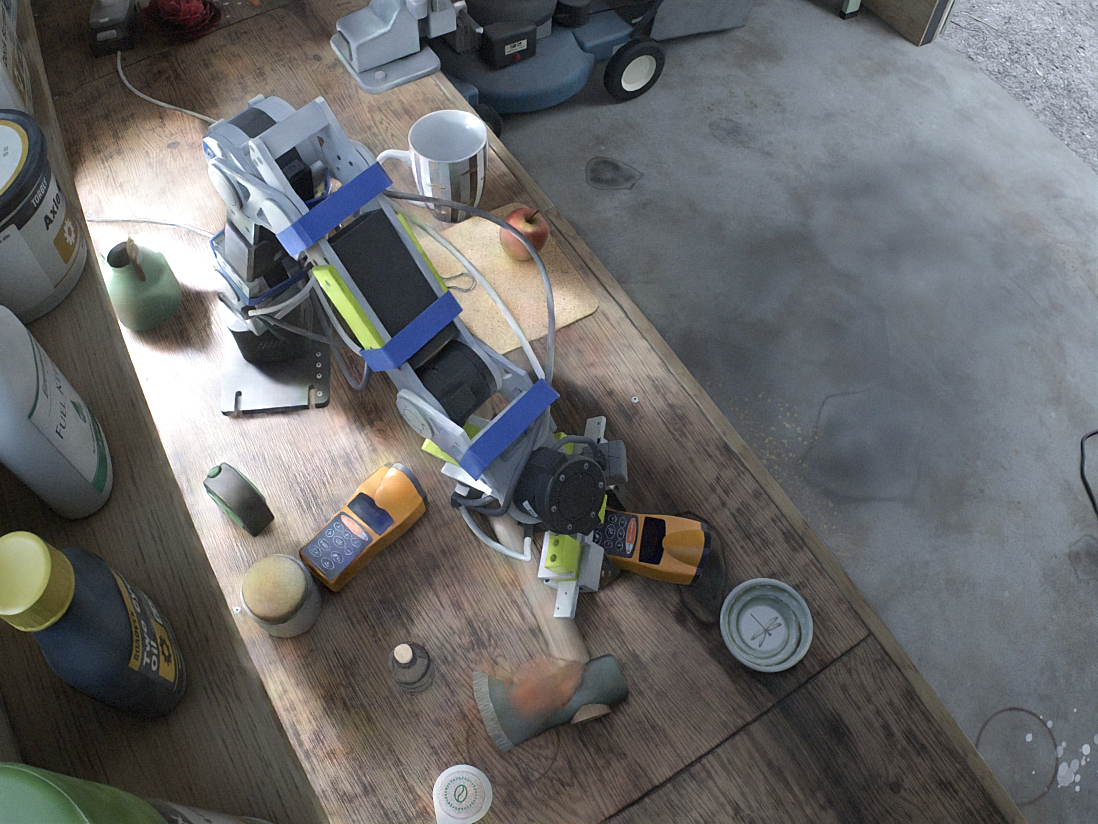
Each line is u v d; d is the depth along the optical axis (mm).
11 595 256
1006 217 2395
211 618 381
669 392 953
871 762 751
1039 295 2241
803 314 2154
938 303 2200
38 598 257
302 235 562
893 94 2664
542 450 661
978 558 1822
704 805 729
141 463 420
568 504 634
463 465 654
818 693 785
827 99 2620
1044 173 2521
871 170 2455
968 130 2599
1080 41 3005
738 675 793
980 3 3058
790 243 2277
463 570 837
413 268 623
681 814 724
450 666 787
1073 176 2530
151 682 325
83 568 300
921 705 780
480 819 716
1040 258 2317
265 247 713
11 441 327
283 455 892
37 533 396
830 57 2745
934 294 2215
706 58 2691
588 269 1039
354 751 741
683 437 925
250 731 355
